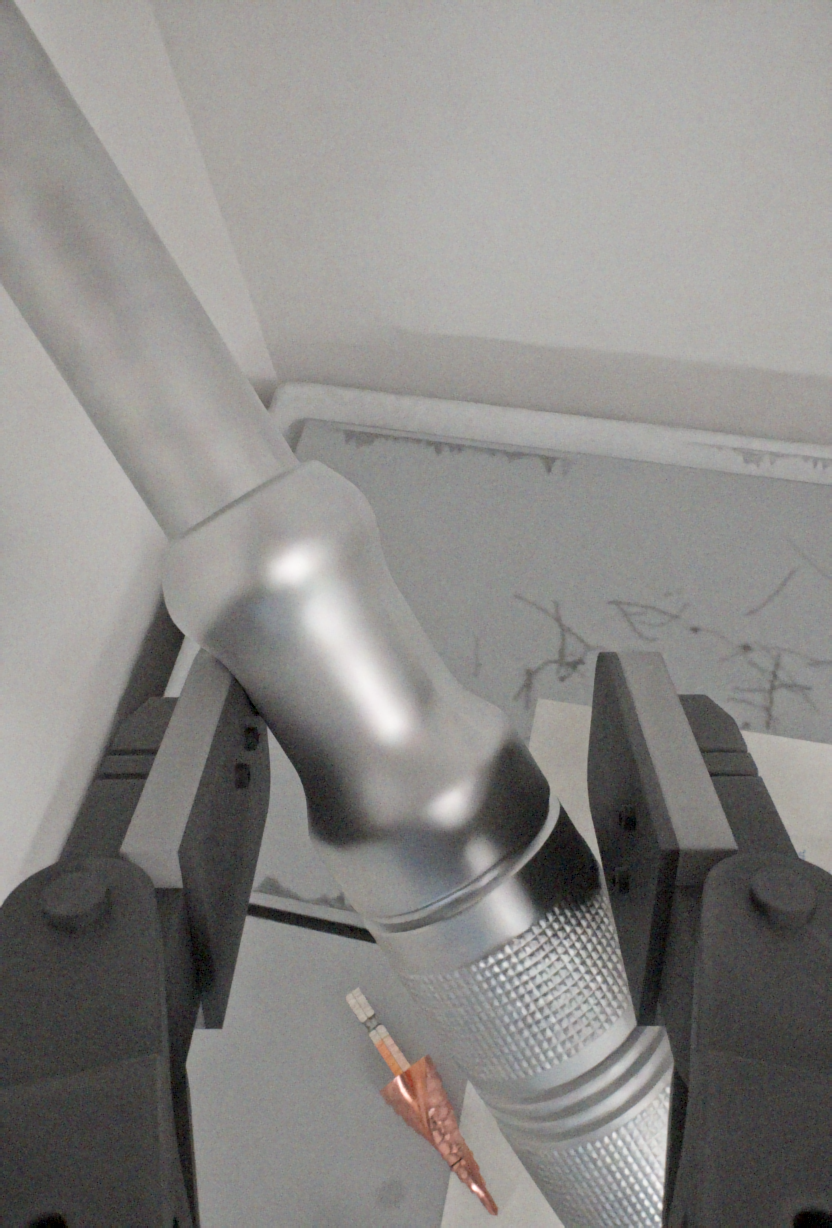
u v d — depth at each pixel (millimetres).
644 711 107
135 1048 69
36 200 97
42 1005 73
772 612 451
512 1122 117
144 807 93
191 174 511
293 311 606
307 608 103
